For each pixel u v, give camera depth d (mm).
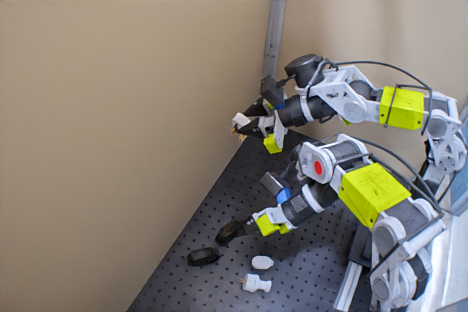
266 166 772
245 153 801
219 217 662
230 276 563
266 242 621
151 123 357
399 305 234
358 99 381
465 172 1586
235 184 729
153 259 533
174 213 550
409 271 234
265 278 561
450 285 1225
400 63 529
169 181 475
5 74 136
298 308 510
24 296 201
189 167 534
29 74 158
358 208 304
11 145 163
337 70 440
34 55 155
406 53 502
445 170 339
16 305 187
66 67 193
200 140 532
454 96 485
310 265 580
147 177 400
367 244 564
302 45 644
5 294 171
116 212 351
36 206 208
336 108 419
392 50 519
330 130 792
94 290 348
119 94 275
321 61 419
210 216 668
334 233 642
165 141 410
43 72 171
